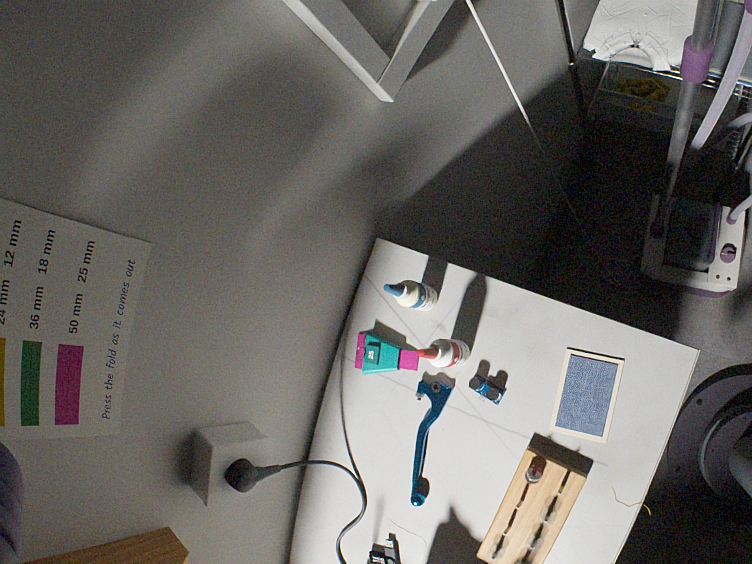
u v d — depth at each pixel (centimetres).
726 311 127.1
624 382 42.9
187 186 23.9
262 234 33.8
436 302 47.9
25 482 9.9
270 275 36.4
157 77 17.5
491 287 47.2
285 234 36.8
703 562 114.5
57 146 11.4
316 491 47.5
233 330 33.1
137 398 22.6
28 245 10.8
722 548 114.2
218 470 29.6
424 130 54.1
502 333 46.1
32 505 10.1
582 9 91.9
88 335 17.1
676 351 42.4
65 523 13.1
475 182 75.2
